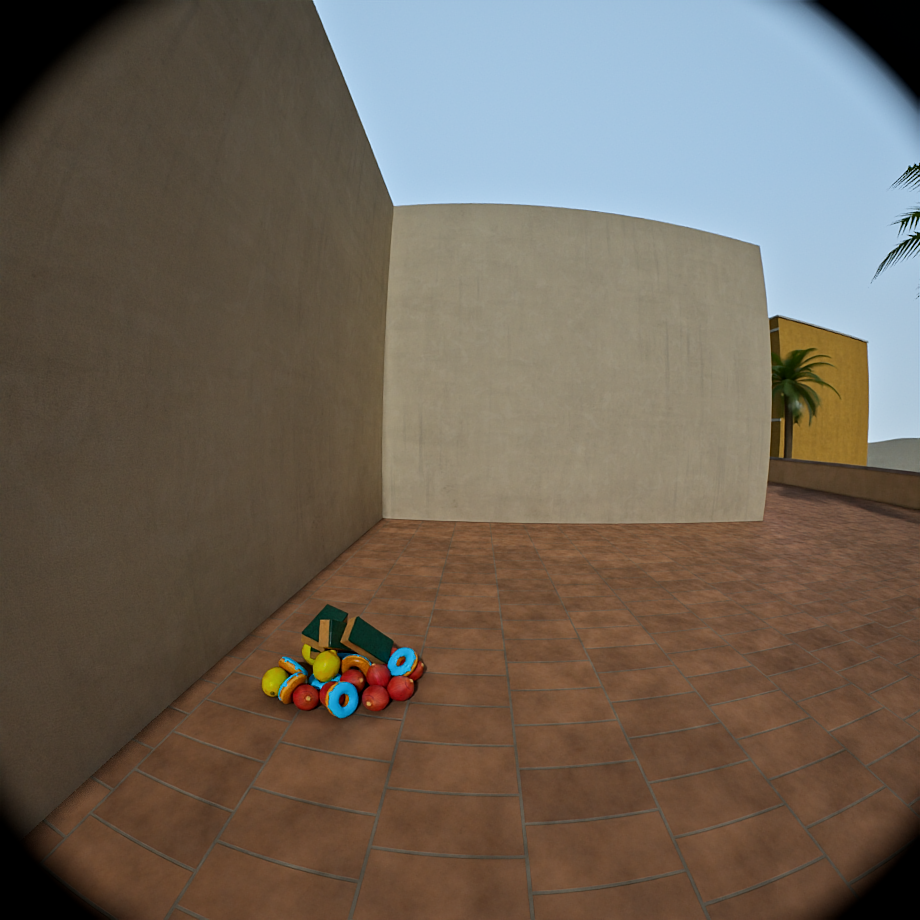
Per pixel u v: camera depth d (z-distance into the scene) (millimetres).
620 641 1129
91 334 486
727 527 2658
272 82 804
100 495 543
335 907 302
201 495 882
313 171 1276
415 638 1170
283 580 1348
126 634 575
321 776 567
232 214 849
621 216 2627
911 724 420
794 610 1163
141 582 643
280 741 642
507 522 2931
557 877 369
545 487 2892
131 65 327
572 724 753
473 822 490
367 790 549
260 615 1159
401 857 409
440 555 2076
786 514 3074
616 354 2762
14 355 328
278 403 1301
